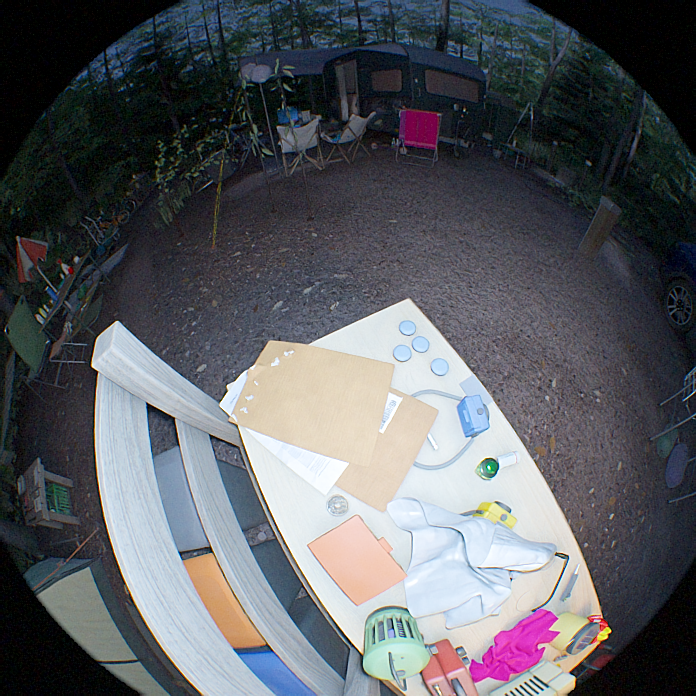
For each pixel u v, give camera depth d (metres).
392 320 0.553
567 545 0.262
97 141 2.434
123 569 0.107
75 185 2.542
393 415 0.434
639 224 2.536
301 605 0.616
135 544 0.148
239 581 0.278
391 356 0.507
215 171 3.061
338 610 0.267
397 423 0.425
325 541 0.307
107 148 3.472
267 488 0.388
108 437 0.202
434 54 1.610
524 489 0.347
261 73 1.283
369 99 3.078
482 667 0.128
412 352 0.509
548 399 1.104
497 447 0.396
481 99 2.491
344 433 0.426
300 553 0.327
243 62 1.723
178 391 0.369
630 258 1.892
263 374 0.498
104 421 0.206
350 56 2.315
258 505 0.771
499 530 0.257
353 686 0.164
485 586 0.205
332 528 0.350
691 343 0.823
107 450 0.190
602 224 1.347
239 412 0.457
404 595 0.277
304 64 2.532
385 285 1.566
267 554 0.605
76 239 2.921
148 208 3.665
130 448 0.239
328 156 3.087
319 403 0.457
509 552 0.203
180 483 0.477
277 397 0.468
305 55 2.018
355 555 0.294
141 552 0.148
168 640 0.071
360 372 0.484
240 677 0.083
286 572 0.620
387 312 0.565
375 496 0.372
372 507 0.362
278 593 0.477
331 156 3.358
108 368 0.232
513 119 3.636
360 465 0.396
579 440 0.956
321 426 0.434
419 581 0.276
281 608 0.307
